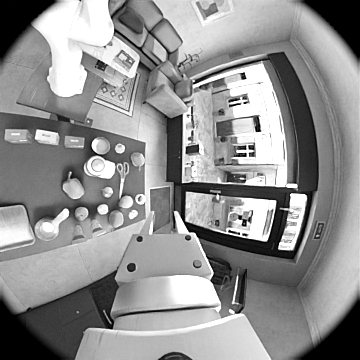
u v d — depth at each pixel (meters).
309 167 0.726
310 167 0.717
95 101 0.769
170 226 2.163
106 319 0.342
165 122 1.856
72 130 0.262
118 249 1.105
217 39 0.869
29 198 0.142
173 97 1.170
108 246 0.990
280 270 0.833
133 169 0.543
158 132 1.715
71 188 0.243
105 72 0.658
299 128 0.758
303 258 0.652
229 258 1.366
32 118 0.122
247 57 0.939
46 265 0.350
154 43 0.811
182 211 2.104
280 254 0.953
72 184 0.246
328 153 0.524
